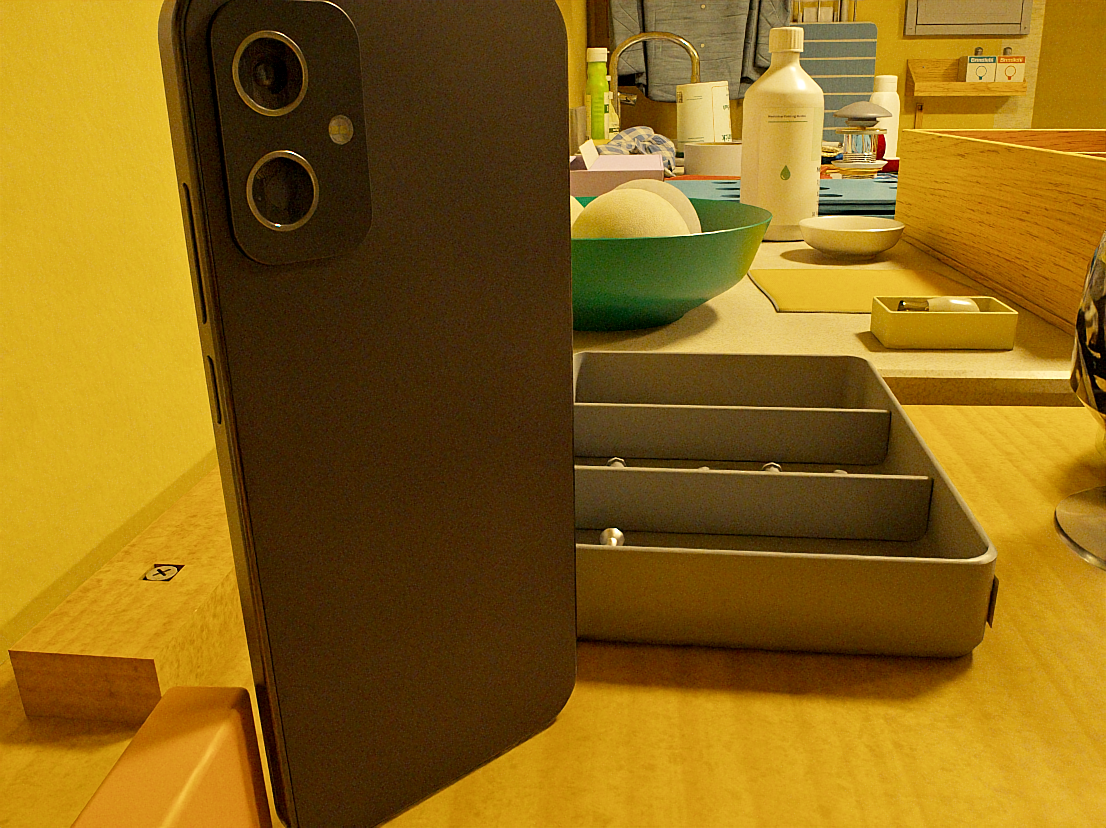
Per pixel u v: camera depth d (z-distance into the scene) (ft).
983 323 1.539
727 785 0.639
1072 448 1.211
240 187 0.441
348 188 0.479
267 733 0.547
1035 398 1.440
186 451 1.200
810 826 0.600
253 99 0.434
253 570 0.502
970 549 0.798
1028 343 1.588
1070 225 1.629
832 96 9.355
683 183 3.594
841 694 0.732
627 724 0.706
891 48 9.375
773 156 2.606
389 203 0.504
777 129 2.579
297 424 0.498
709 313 1.851
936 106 9.512
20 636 0.874
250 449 0.482
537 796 0.634
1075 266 1.611
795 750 0.671
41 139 0.894
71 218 0.947
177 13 0.409
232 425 0.474
